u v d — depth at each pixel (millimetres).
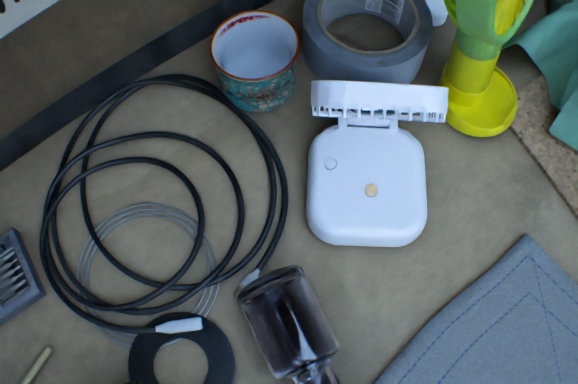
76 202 401
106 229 391
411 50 396
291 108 428
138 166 411
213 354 351
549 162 400
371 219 365
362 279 373
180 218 392
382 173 378
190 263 373
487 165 405
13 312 359
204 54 452
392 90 303
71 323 363
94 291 373
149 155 415
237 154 413
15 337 358
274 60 436
